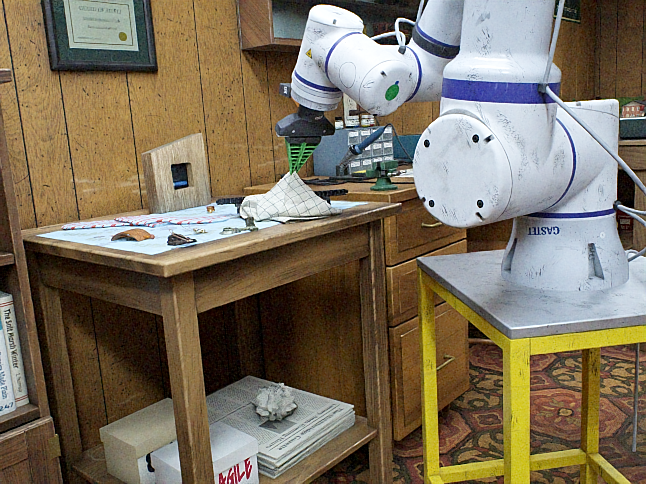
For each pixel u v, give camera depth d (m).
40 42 1.389
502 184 0.792
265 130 1.927
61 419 1.382
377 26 2.239
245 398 1.587
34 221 1.410
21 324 1.132
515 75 0.782
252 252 1.069
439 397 1.800
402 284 1.607
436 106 2.671
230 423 1.460
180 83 1.678
